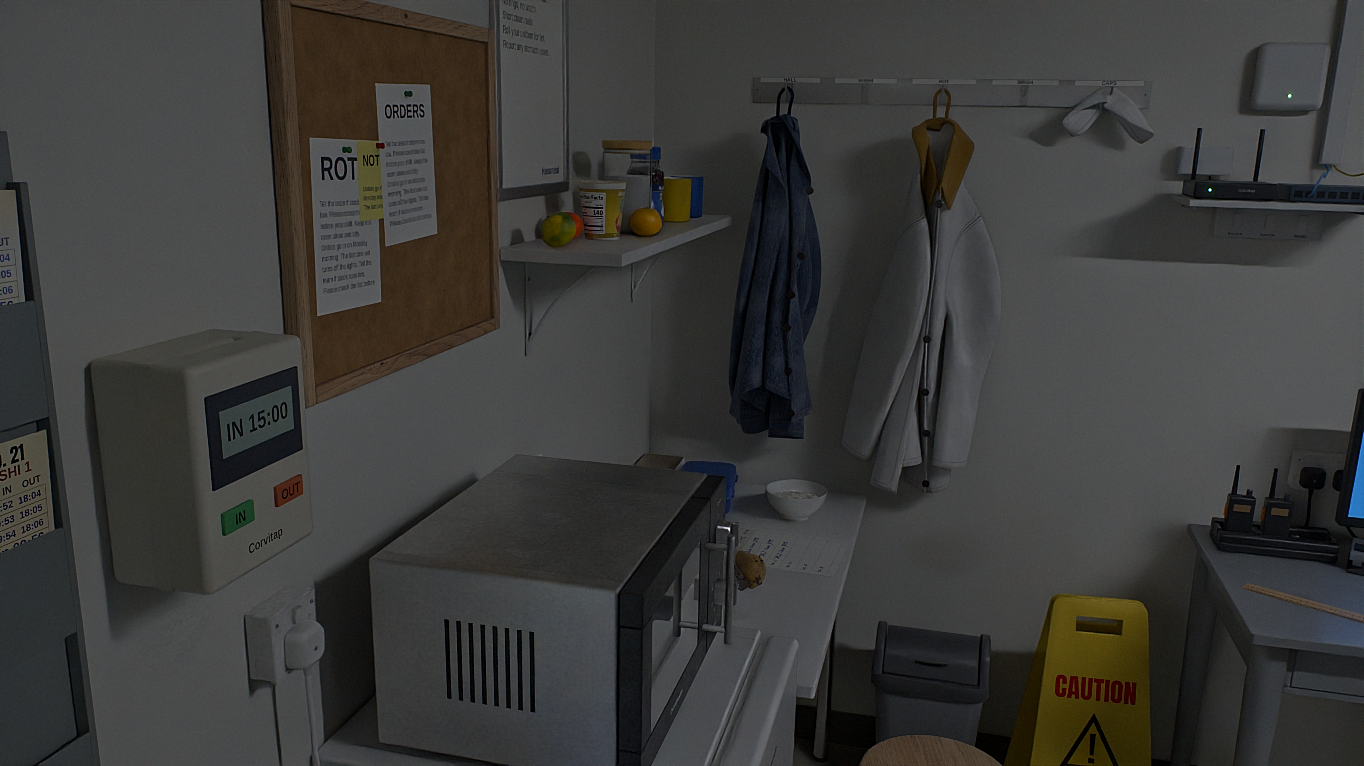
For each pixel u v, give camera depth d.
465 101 1.607
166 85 1.027
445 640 1.304
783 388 2.534
